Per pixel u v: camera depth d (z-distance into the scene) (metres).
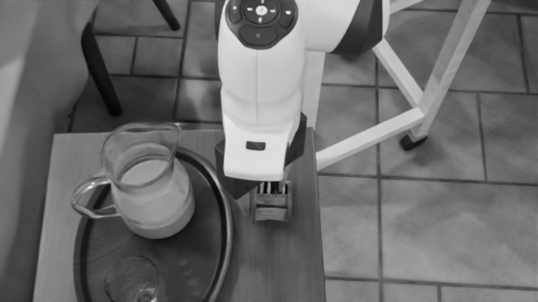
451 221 1.670
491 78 1.856
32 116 1.039
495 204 1.689
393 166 1.739
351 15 0.672
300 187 0.961
